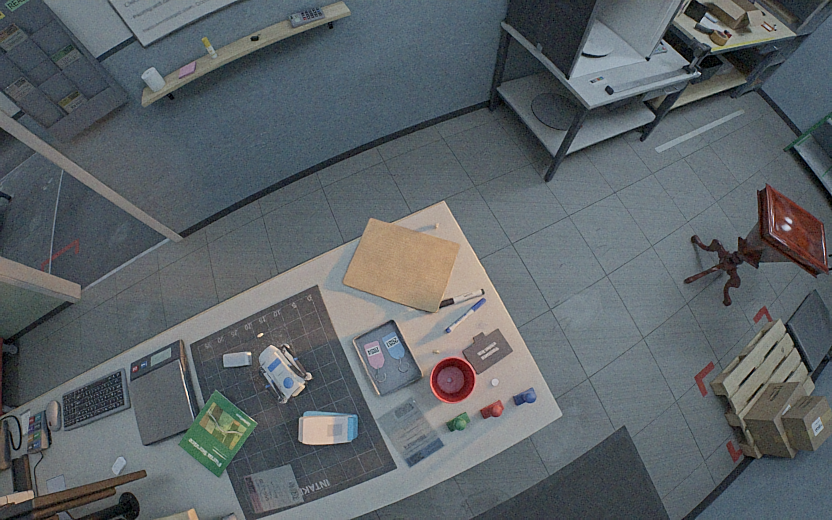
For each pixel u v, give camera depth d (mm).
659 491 1361
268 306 872
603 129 1938
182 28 949
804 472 972
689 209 1995
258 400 774
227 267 1900
